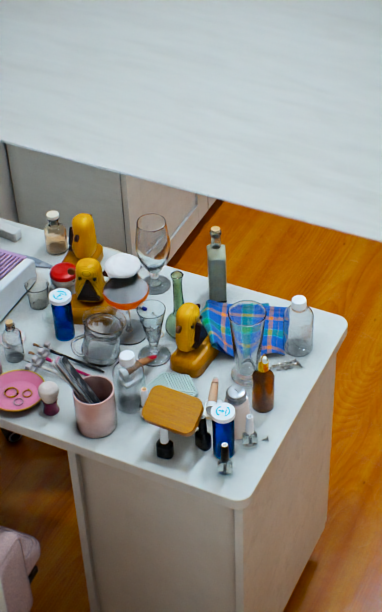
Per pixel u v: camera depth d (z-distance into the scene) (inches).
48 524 126.93
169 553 101.54
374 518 126.36
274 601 110.11
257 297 106.72
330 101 20.97
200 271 155.74
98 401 94.99
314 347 101.95
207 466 92.81
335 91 20.80
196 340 98.78
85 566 107.67
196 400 90.74
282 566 109.31
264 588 105.44
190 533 98.44
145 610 108.80
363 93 20.59
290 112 21.48
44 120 24.17
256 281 154.03
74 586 121.27
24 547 102.85
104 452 94.12
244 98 21.72
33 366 100.59
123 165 24.00
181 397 90.94
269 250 158.44
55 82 23.43
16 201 144.47
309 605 118.92
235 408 92.62
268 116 21.74
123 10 21.68
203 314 103.55
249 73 21.34
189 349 99.35
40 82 23.60
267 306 105.24
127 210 137.51
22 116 24.37
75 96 23.43
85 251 107.82
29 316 105.72
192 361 99.21
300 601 119.28
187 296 107.07
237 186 23.06
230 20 20.84
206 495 91.45
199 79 21.89
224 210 164.88
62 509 128.30
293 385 98.80
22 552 96.64
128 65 22.40
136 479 97.06
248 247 159.00
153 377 99.89
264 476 92.61
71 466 99.02
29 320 105.35
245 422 93.70
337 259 156.74
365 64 20.23
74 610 119.25
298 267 155.80
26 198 143.40
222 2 20.69
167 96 22.45
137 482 97.26
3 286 103.73
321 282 153.55
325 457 113.24
